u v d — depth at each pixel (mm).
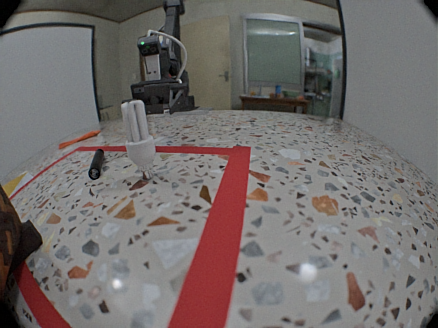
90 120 897
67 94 640
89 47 677
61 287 61
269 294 88
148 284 94
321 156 290
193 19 1842
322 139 388
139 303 78
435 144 137
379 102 386
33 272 53
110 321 56
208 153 316
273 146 341
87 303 61
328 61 3521
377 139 419
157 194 202
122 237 134
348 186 194
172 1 376
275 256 118
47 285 53
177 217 165
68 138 638
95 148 400
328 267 97
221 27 1719
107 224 147
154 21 1865
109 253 114
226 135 419
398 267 64
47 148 524
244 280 101
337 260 101
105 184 222
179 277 103
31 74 306
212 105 2358
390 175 205
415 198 131
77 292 66
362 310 50
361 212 144
